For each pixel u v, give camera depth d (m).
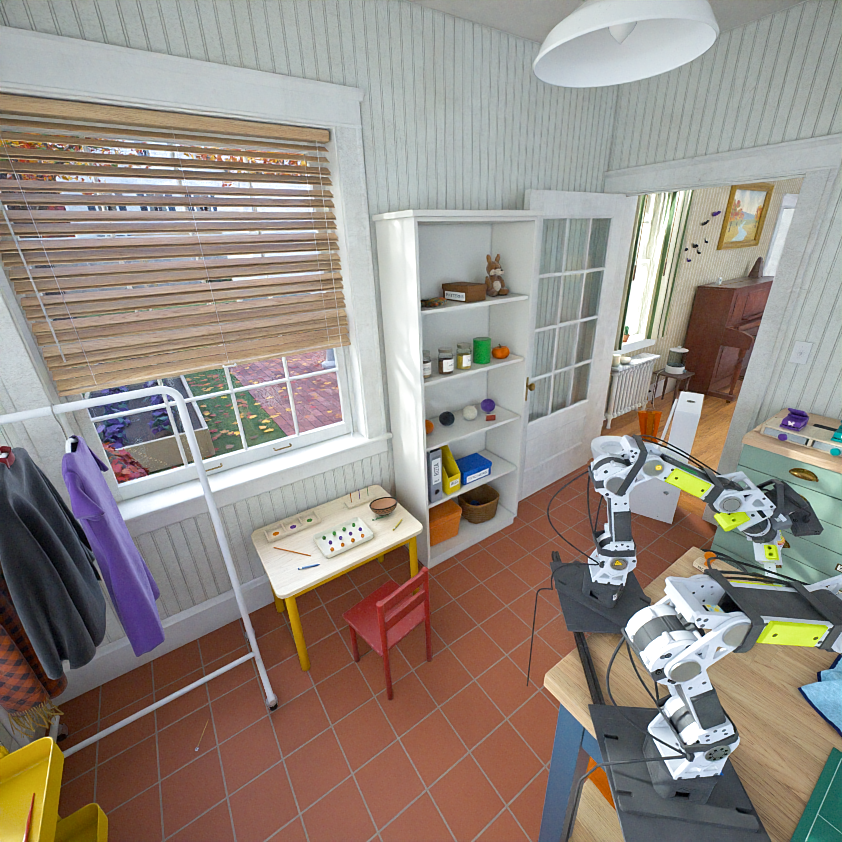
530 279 2.121
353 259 1.887
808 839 0.652
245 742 1.612
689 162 2.285
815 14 1.788
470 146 2.061
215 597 2.044
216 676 1.725
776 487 0.857
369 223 1.893
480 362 2.199
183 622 1.978
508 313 2.311
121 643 1.844
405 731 1.628
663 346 4.531
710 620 0.509
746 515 0.887
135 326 1.550
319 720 1.676
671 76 2.274
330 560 1.797
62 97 1.234
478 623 2.071
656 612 0.571
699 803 0.669
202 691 1.803
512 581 2.316
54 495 1.330
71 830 1.075
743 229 4.715
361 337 2.036
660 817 0.664
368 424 2.226
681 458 2.493
